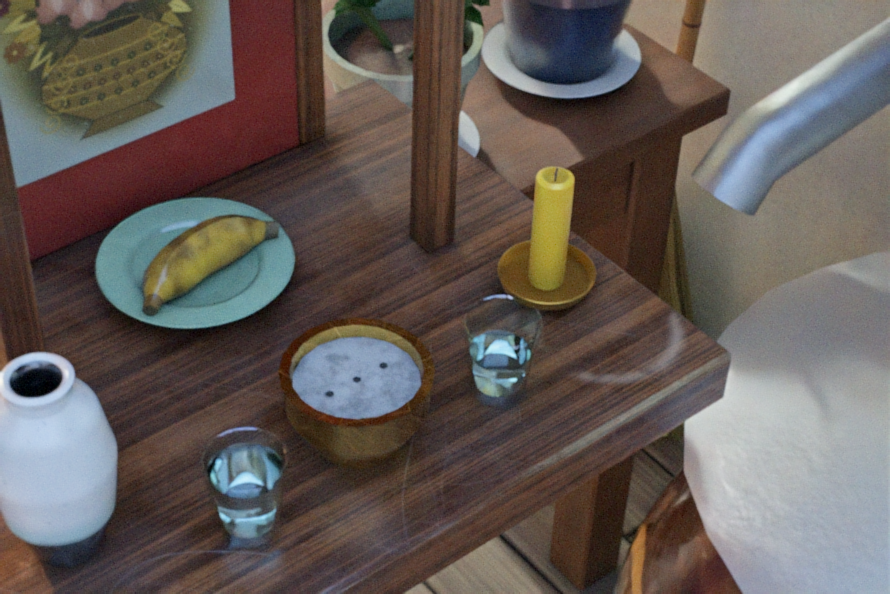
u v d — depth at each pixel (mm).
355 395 891
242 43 1043
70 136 994
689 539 1536
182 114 1042
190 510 886
